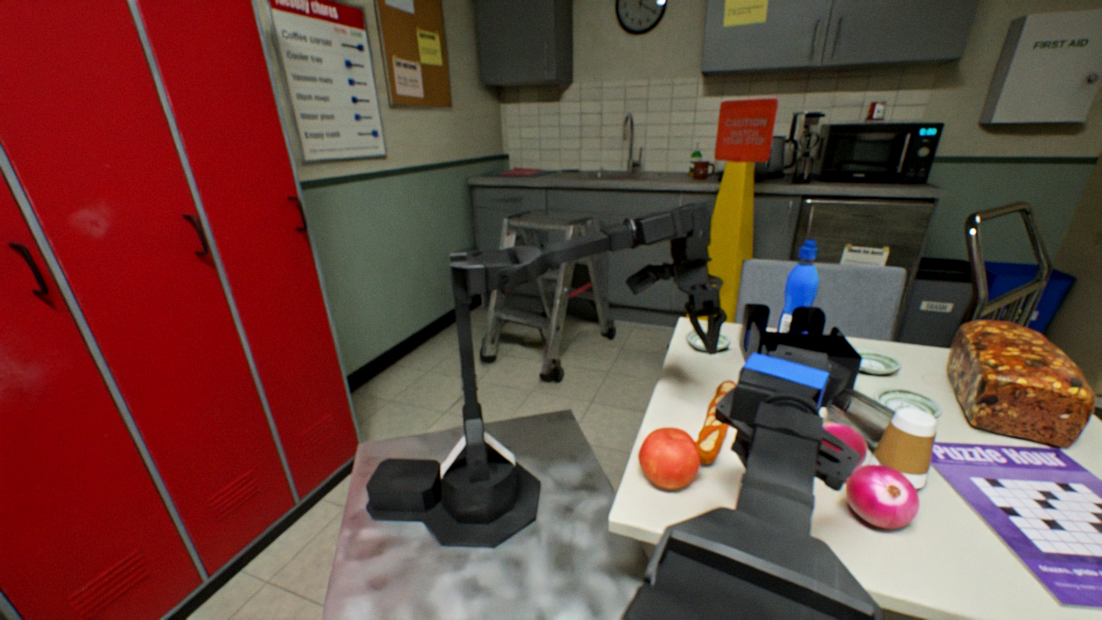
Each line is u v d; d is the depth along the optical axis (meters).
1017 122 2.267
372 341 2.384
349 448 1.701
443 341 2.824
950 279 2.458
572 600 0.648
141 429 1.067
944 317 2.549
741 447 0.556
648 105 2.940
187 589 1.214
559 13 2.700
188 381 1.149
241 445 1.303
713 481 0.655
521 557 0.714
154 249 1.044
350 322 2.226
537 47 2.736
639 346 2.716
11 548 0.889
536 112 3.204
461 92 2.825
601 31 2.878
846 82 2.549
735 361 0.981
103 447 1.004
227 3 1.119
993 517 0.581
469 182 2.920
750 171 2.094
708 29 2.410
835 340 0.862
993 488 0.626
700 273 0.703
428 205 2.668
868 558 0.536
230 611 1.261
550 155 3.287
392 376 2.437
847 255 2.337
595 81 3.002
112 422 1.013
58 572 0.960
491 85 3.136
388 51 2.209
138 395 1.052
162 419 1.105
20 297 0.856
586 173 3.022
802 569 0.226
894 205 2.186
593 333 2.896
